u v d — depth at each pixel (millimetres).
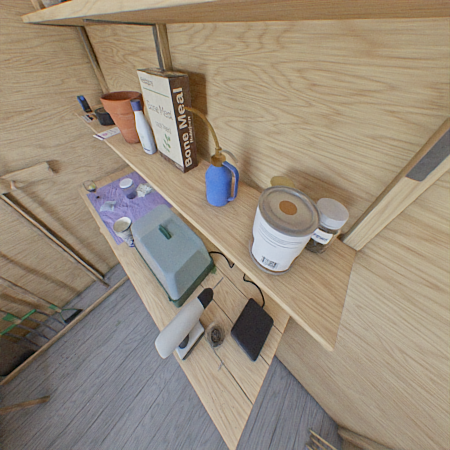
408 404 497
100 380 1113
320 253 336
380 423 658
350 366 614
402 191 248
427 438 510
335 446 953
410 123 230
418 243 290
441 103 205
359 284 415
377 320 429
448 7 117
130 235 749
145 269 733
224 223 384
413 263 310
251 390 489
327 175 343
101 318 1354
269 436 972
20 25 699
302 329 738
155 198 1047
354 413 775
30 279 1129
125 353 1210
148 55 569
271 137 391
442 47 187
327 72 266
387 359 470
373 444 765
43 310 1289
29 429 970
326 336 242
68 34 808
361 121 265
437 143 200
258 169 467
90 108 884
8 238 954
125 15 243
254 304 594
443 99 203
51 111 873
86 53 883
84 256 1363
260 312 577
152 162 559
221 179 368
